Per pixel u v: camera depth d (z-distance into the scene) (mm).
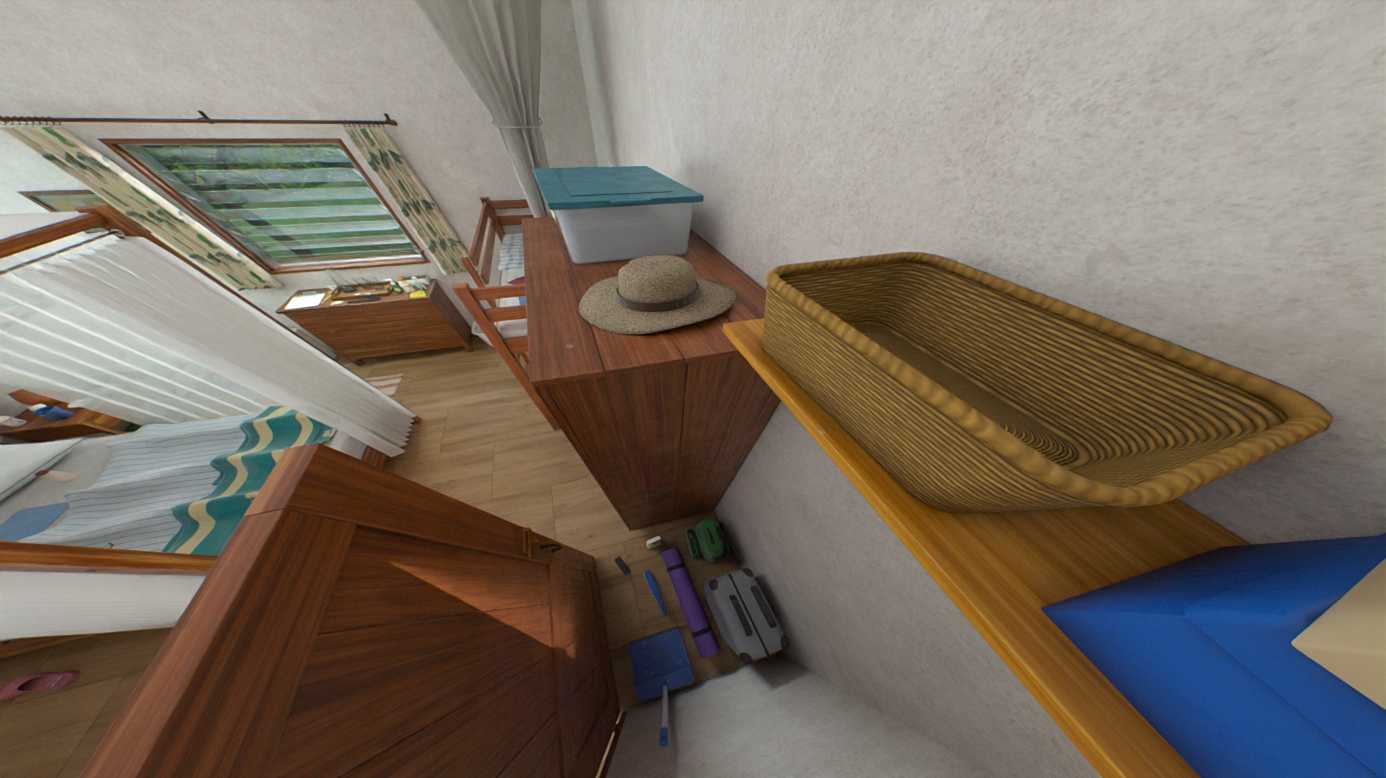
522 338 1785
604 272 865
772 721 1000
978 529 261
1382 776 119
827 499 832
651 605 1797
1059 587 231
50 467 1835
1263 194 217
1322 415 203
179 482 1753
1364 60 181
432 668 497
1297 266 213
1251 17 205
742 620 1349
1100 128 271
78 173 1918
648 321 666
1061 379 323
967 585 231
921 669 678
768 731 950
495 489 2294
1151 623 171
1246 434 224
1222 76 219
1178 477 167
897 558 651
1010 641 207
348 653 381
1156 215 258
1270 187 214
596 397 646
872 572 741
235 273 2563
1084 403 312
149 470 1832
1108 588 225
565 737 852
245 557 313
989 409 355
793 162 608
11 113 1726
